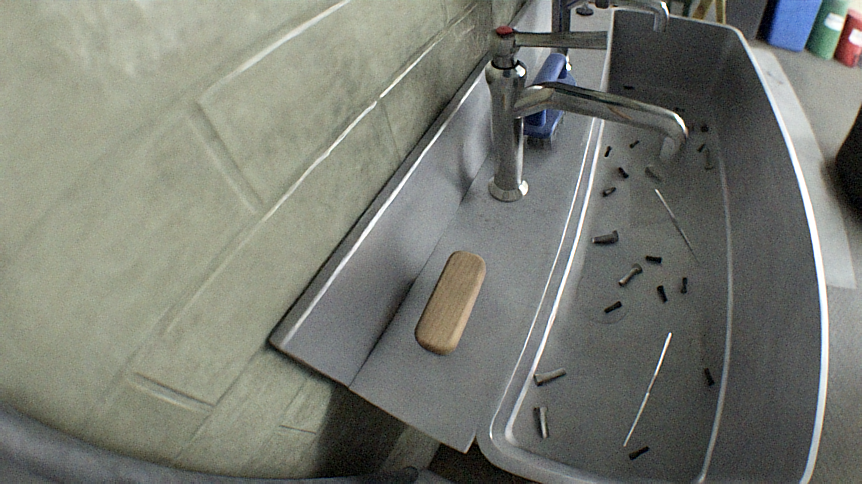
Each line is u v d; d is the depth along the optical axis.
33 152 0.069
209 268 0.143
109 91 0.094
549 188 0.388
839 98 1.425
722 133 0.621
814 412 0.115
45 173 0.074
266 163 0.168
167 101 0.116
